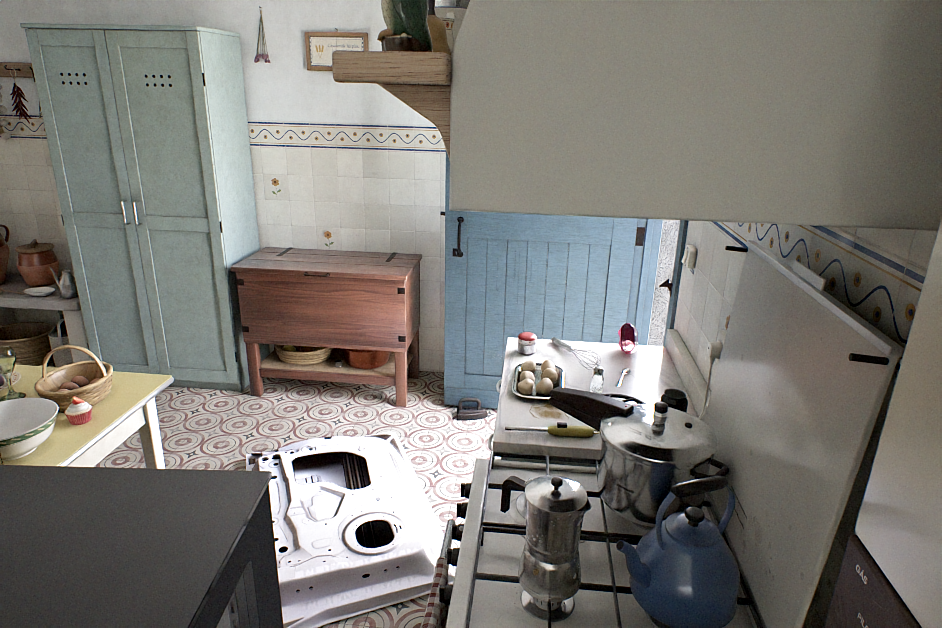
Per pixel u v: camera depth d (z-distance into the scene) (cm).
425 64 61.2
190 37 300.5
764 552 104.7
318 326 342.1
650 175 65.4
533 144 65.6
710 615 100.4
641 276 319.3
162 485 83.5
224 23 341.2
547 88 63.6
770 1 58.9
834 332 90.7
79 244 344.3
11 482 83.5
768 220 65.6
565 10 61.0
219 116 324.0
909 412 45.3
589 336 330.8
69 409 180.8
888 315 88.5
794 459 98.1
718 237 172.2
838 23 58.9
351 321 339.0
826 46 59.7
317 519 242.8
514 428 159.3
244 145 353.2
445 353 345.0
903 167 62.5
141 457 301.4
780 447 103.5
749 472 114.9
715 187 65.1
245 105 351.7
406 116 347.5
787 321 106.7
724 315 163.0
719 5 59.5
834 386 88.8
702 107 62.6
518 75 63.4
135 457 301.3
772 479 105.0
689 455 120.6
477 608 111.5
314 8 333.8
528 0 61.1
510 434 159.5
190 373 363.6
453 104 65.1
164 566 69.7
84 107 318.3
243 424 332.4
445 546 145.9
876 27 58.7
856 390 83.2
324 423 335.2
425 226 367.0
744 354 124.5
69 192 334.7
